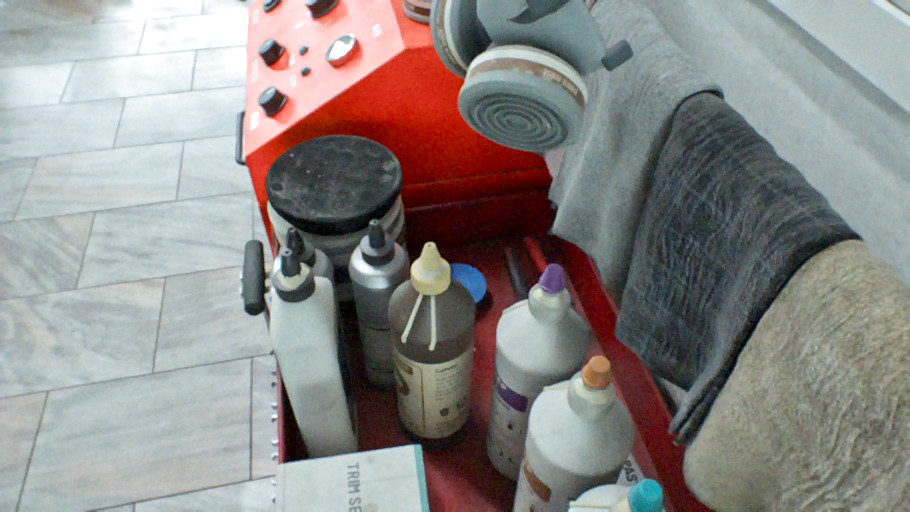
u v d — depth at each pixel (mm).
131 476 1452
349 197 681
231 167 2239
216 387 1618
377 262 622
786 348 360
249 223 2040
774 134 478
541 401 507
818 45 423
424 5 759
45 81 2619
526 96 410
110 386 1616
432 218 890
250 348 1702
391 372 737
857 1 357
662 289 488
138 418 1555
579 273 851
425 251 534
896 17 334
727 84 526
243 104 2516
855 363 316
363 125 797
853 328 317
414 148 839
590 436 469
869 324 310
